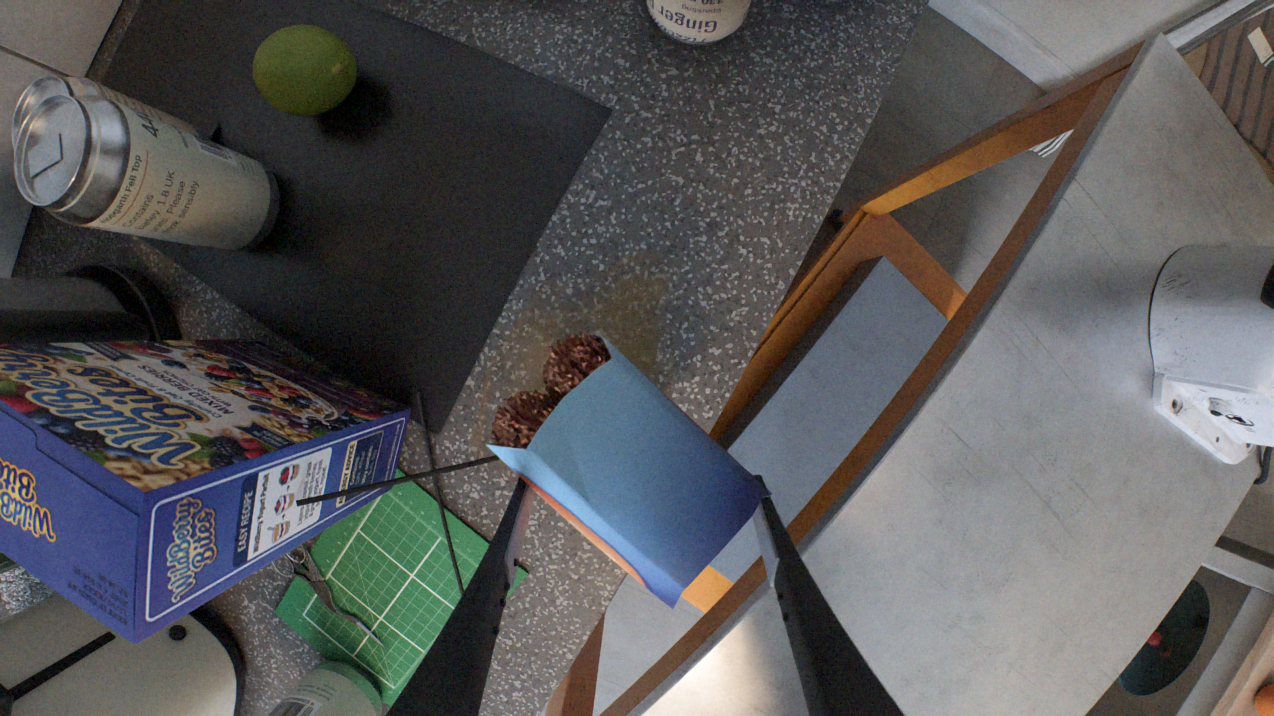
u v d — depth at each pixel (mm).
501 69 303
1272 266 245
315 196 305
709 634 363
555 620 328
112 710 215
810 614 125
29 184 158
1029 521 341
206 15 292
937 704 351
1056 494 341
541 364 317
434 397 315
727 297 316
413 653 326
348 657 326
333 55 254
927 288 1011
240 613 325
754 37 305
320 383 283
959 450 336
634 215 312
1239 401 280
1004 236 1226
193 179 217
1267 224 330
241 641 327
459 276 311
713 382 319
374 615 323
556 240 312
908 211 1217
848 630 343
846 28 305
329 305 310
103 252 304
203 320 310
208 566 150
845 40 306
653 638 1278
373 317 311
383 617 324
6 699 166
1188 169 325
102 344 189
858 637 344
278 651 328
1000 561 343
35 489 115
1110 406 337
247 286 308
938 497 338
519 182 308
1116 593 349
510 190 308
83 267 283
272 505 185
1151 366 336
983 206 1219
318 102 266
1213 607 1000
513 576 152
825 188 313
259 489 174
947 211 1219
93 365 166
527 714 333
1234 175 326
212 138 298
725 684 344
